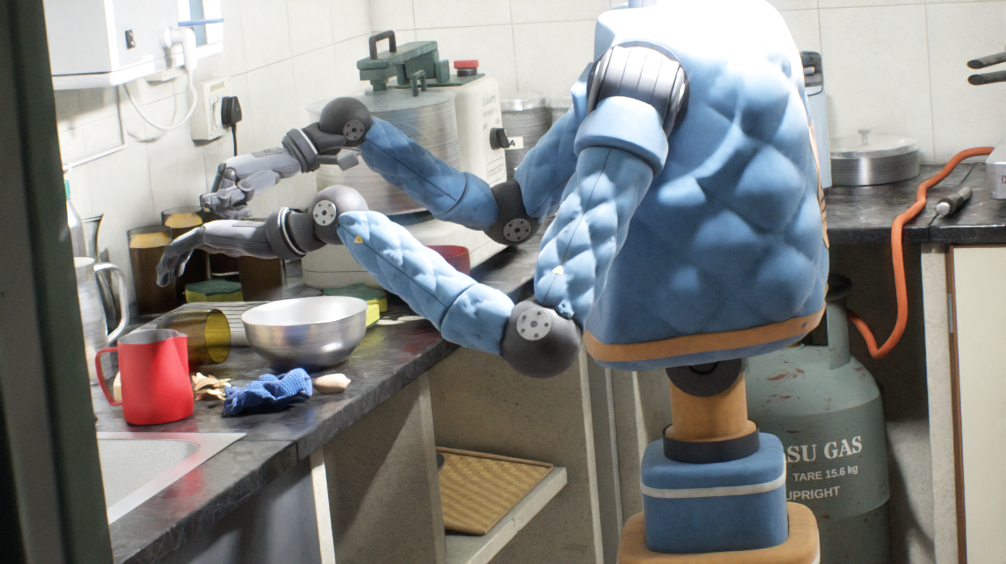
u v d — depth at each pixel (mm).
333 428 2916
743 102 2848
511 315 2687
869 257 4461
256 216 4155
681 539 3081
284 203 4268
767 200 2868
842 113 4408
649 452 3164
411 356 3191
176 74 3799
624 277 2904
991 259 3773
